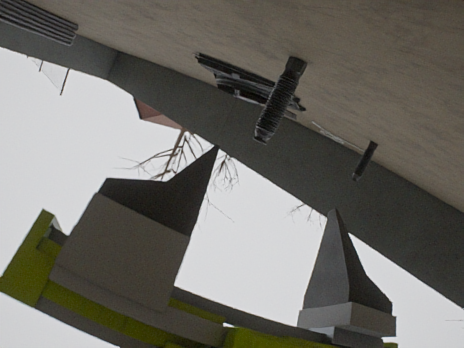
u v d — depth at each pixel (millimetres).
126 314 72
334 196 983
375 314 109
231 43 276
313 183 1037
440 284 723
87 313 75
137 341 77
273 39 198
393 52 115
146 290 77
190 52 487
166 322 76
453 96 117
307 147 1059
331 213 156
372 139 437
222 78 469
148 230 87
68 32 800
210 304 98
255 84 423
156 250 85
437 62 98
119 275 76
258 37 211
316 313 124
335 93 271
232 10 172
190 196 105
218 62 434
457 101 119
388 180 864
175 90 1552
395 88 159
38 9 682
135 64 1850
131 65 1883
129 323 79
